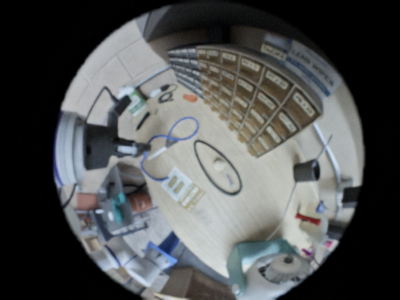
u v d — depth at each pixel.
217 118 0.312
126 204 0.423
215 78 0.181
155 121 0.335
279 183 0.234
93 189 0.405
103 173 0.484
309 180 0.154
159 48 0.167
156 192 0.255
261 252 0.151
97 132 0.050
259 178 0.246
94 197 0.430
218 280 0.578
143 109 0.374
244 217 0.218
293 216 0.188
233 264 0.117
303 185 0.215
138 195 0.998
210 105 0.322
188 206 0.238
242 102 0.166
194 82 0.286
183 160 0.278
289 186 0.226
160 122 0.329
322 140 0.134
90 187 0.348
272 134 0.146
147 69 0.246
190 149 0.286
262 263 0.103
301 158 0.246
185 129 0.308
